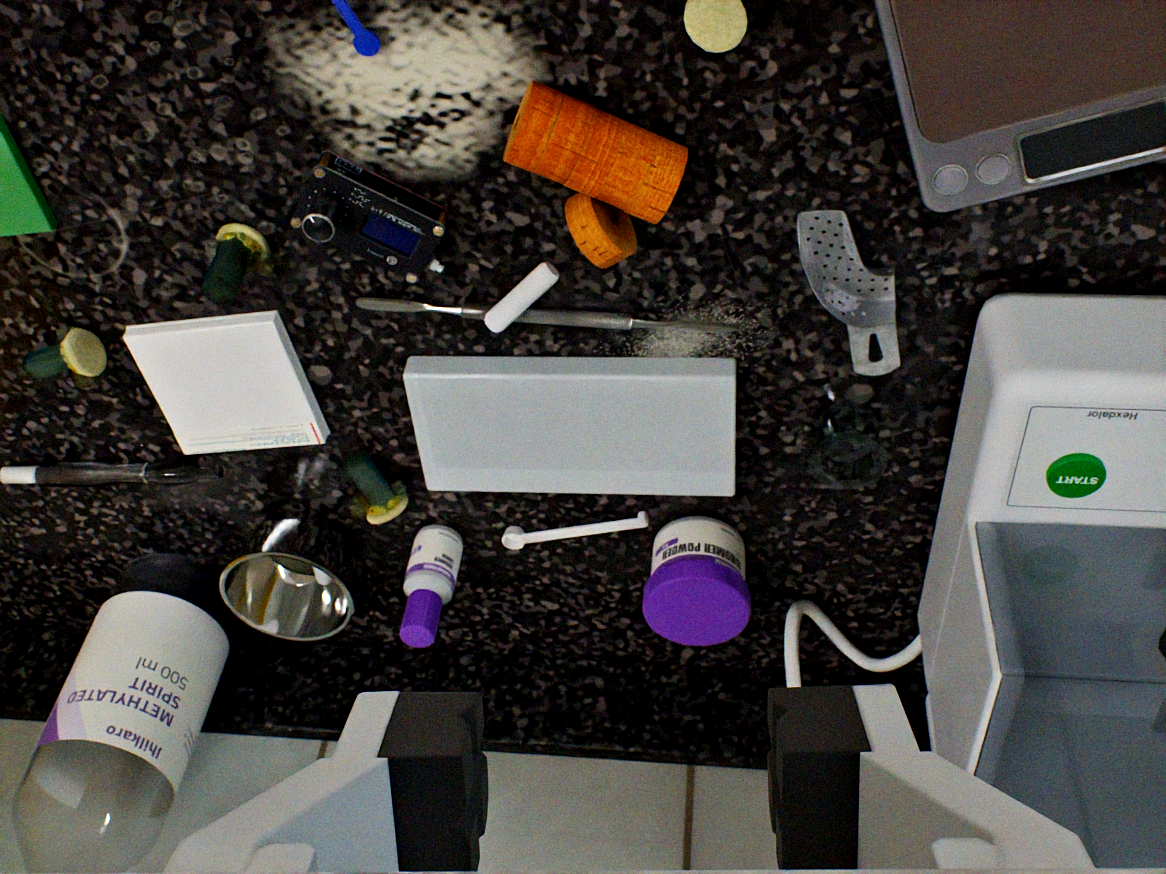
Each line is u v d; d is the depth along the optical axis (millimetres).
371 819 140
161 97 524
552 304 573
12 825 687
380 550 697
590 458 613
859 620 693
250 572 700
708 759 690
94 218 568
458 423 607
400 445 642
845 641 696
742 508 646
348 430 639
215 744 719
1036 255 529
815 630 702
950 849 120
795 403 596
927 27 453
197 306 596
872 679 719
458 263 563
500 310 561
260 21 497
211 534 703
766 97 495
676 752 691
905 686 715
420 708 152
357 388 619
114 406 645
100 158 547
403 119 519
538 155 486
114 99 527
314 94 515
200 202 556
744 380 590
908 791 132
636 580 691
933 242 531
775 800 153
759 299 559
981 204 516
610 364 584
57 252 583
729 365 577
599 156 486
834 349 573
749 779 687
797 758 139
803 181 518
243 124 528
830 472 623
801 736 142
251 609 694
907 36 456
